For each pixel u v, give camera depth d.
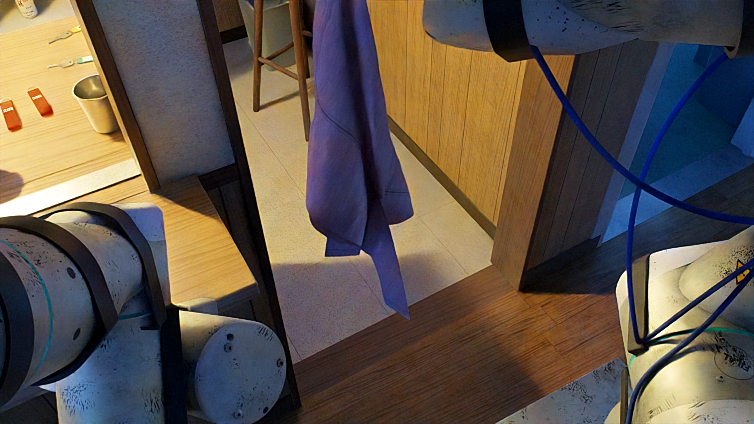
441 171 2.328
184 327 0.618
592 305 1.995
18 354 0.335
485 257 2.133
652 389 0.531
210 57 0.952
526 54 0.403
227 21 2.987
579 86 1.502
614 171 1.862
